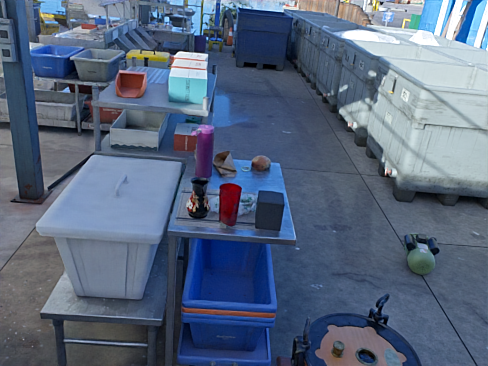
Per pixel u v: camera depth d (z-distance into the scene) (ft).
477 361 7.678
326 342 4.214
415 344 7.904
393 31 28.269
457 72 15.691
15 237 9.664
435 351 7.796
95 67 14.689
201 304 6.077
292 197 12.798
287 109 21.514
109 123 15.868
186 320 6.188
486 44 29.160
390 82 14.165
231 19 39.228
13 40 9.458
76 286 6.094
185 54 9.584
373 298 8.967
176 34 22.371
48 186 11.719
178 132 8.048
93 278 6.010
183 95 7.669
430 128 12.135
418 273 9.810
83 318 5.928
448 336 8.174
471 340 8.138
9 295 8.019
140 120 9.013
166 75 9.567
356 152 16.852
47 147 14.358
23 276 8.527
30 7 27.973
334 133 18.806
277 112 20.851
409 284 9.520
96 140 7.633
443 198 13.250
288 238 5.474
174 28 23.076
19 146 10.544
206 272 7.941
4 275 8.499
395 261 10.281
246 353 6.706
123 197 6.248
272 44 29.463
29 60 10.054
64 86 21.192
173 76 7.517
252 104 21.718
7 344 7.017
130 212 5.890
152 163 7.401
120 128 8.538
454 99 11.717
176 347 7.300
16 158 10.671
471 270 10.252
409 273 9.895
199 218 5.673
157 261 7.135
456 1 26.694
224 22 40.860
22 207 10.829
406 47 19.945
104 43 16.278
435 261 10.449
